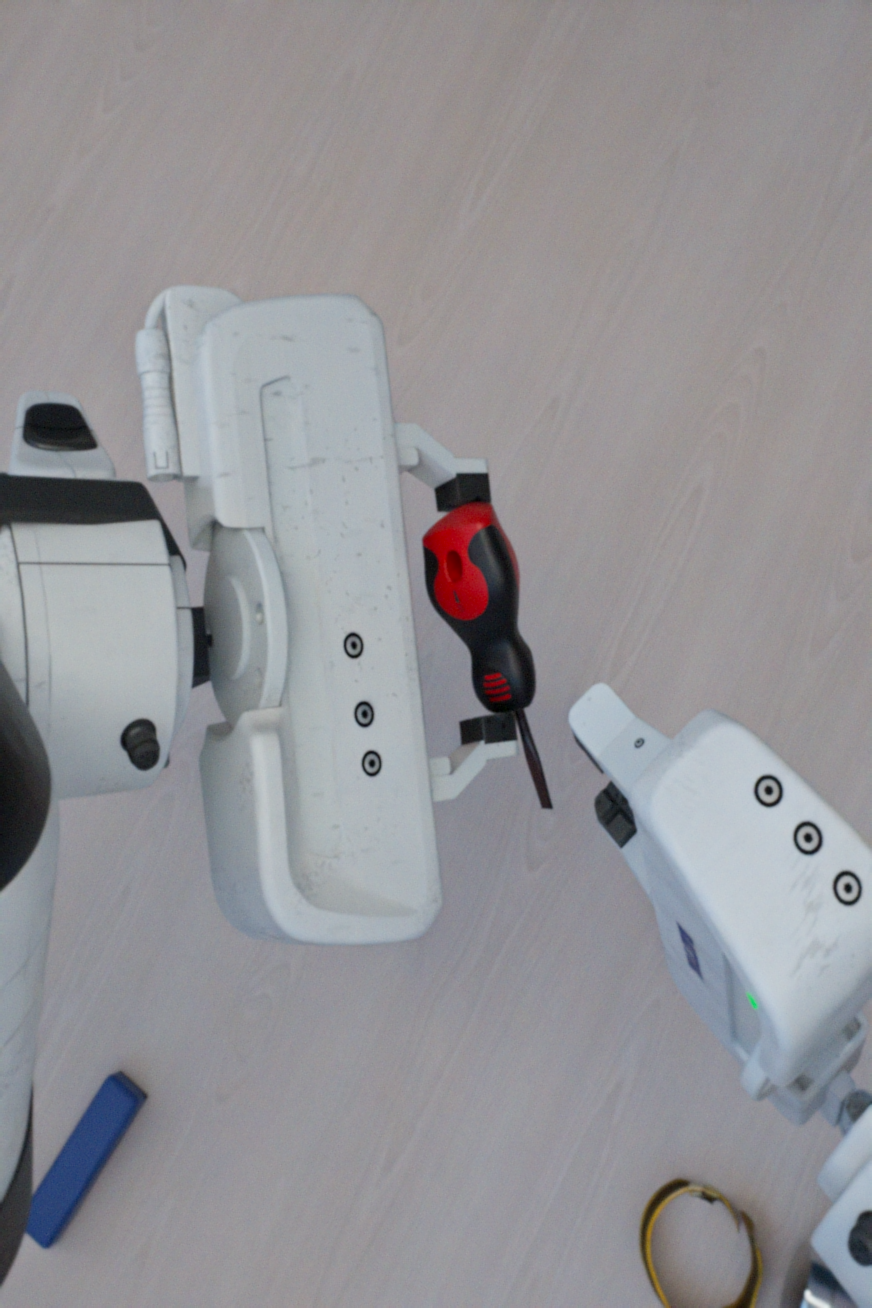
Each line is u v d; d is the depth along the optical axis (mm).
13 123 903
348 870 459
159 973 819
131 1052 812
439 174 899
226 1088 809
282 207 895
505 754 508
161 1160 803
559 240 892
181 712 433
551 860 829
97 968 819
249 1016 815
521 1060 811
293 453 470
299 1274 793
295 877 442
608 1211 798
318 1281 792
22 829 316
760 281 887
